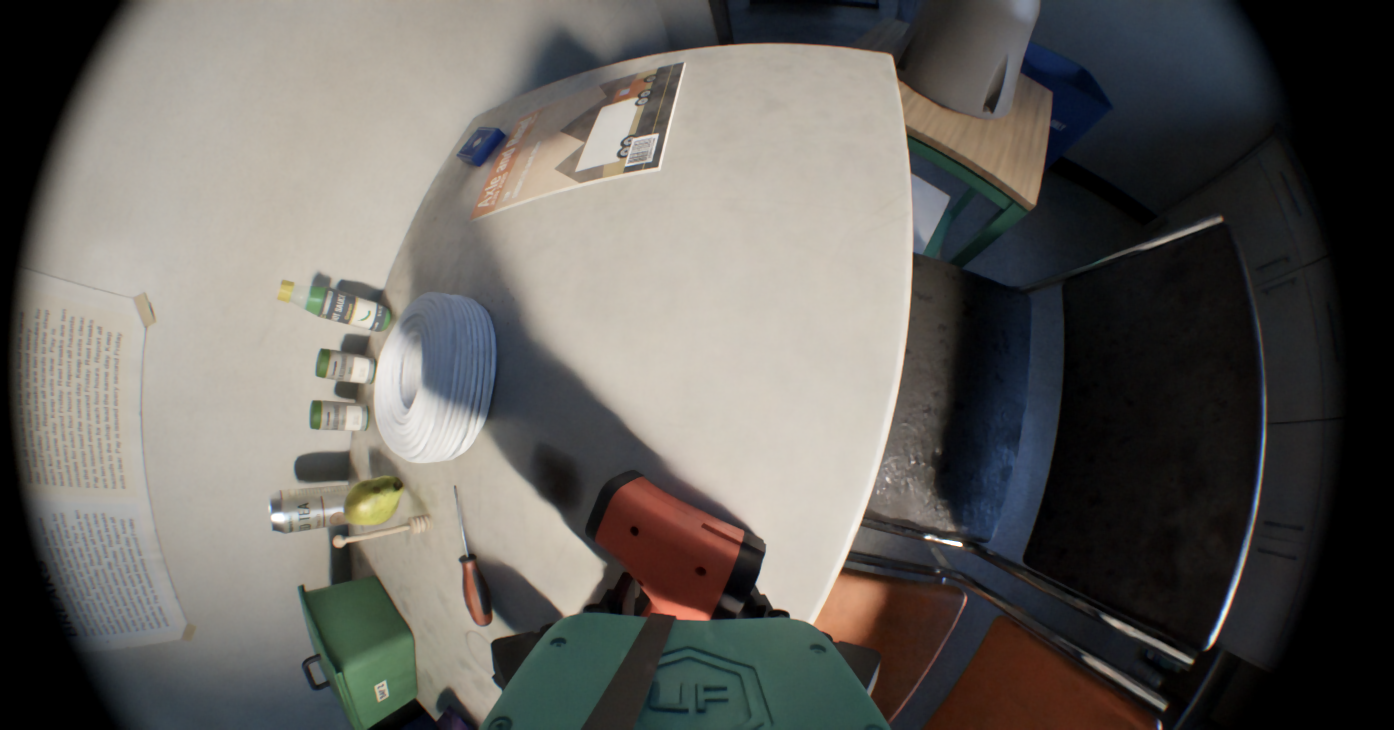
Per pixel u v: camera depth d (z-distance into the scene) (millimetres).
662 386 185
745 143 197
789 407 161
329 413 251
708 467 169
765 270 177
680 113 223
